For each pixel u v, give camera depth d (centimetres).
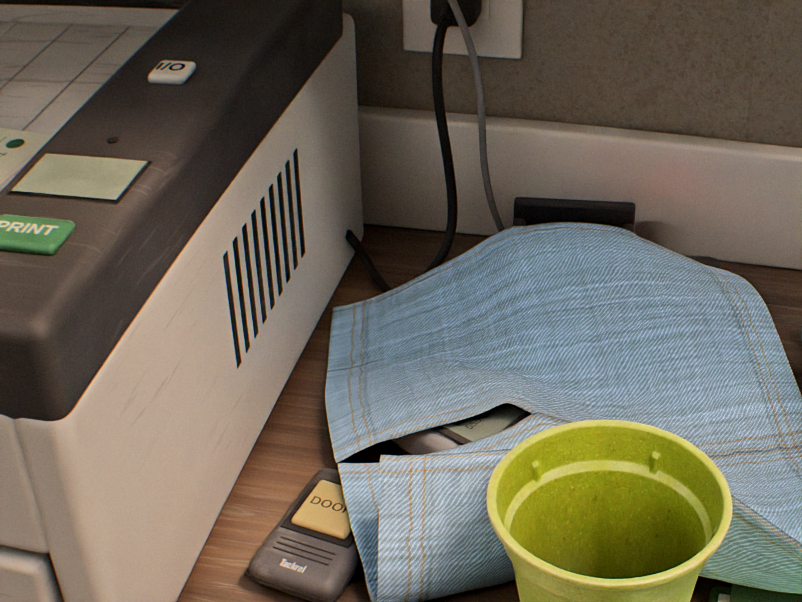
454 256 80.9
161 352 52.2
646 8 74.4
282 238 65.4
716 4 73.8
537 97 78.5
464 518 56.7
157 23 70.4
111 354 47.7
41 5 70.3
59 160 50.5
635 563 58.6
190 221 53.4
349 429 64.7
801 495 63.8
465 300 73.0
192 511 57.6
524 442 54.5
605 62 76.7
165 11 69.9
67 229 46.1
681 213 80.3
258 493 63.7
